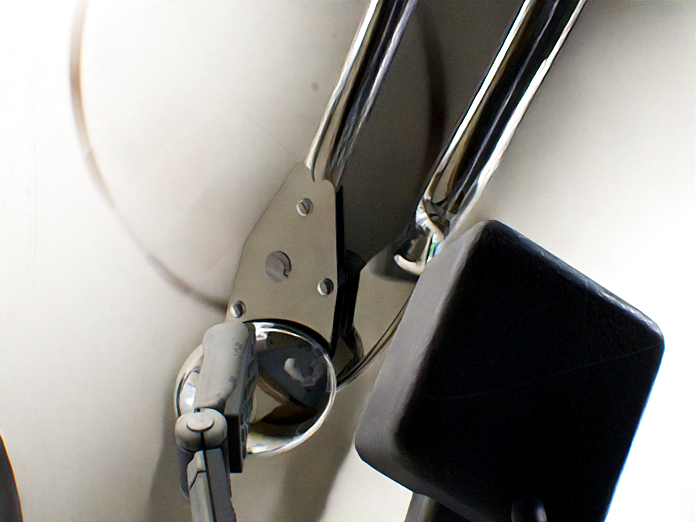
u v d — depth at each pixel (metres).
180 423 0.224
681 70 0.275
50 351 0.370
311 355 0.304
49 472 0.386
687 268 0.289
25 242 0.362
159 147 0.334
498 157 0.281
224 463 0.225
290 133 0.317
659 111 0.280
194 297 0.343
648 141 0.283
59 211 0.353
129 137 0.336
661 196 0.286
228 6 0.313
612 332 0.101
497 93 0.274
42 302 0.366
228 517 0.201
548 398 0.098
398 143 0.307
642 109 0.281
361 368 0.317
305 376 0.304
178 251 0.342
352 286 0.313
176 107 0.328
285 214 0.306
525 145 0.295
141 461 0.370
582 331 0.100
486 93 0.276
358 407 0.335
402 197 0.311
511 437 0.097
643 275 0.293
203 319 0.345
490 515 0.098
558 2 0.264
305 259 0.306
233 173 0.327
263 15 0.310
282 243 0.308
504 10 0.287
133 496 0.375
